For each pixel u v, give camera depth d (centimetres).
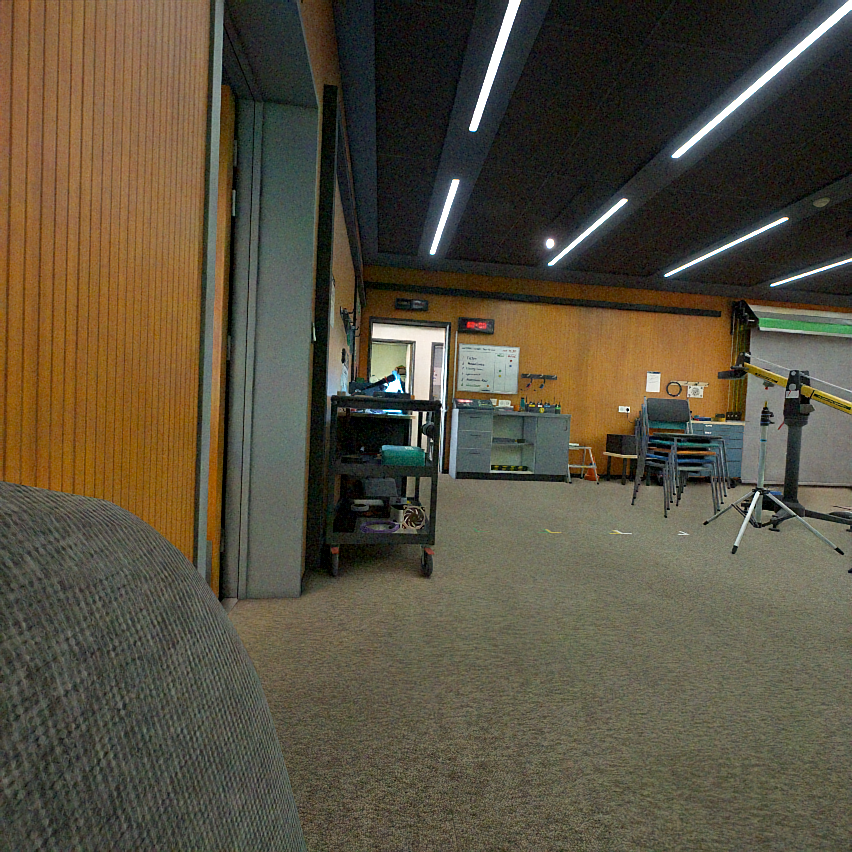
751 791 91.7
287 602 170.2
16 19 34.2
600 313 584.3
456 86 246.5
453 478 525.7
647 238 434.5
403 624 156.9
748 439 586.2
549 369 578.4
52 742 9.0
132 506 53.5
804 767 98.9
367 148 303.3
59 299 40.0
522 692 121.2
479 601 179.5
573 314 579.7
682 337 600.0
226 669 15.1
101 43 44.1
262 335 169.2
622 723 110.6
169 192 59.1
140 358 53.8
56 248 39.3
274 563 172.8
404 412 300.8
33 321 37.1
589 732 106.8
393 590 186.5
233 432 169.2
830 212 366.0
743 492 523.7
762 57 214.0
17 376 35.7
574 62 225.3
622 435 533.7
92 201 43.8
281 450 171.6
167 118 57.7
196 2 64.5
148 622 12.3
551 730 106.9
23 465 36.7
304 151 168.7
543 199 367.2
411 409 201.4
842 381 600.6
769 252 454.3
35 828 8.3
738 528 333.2
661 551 262.9
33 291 37.0
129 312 51.0
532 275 555.0
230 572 170.9
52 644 9.5
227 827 13.3
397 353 1074.5
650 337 594.2
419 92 251.6
